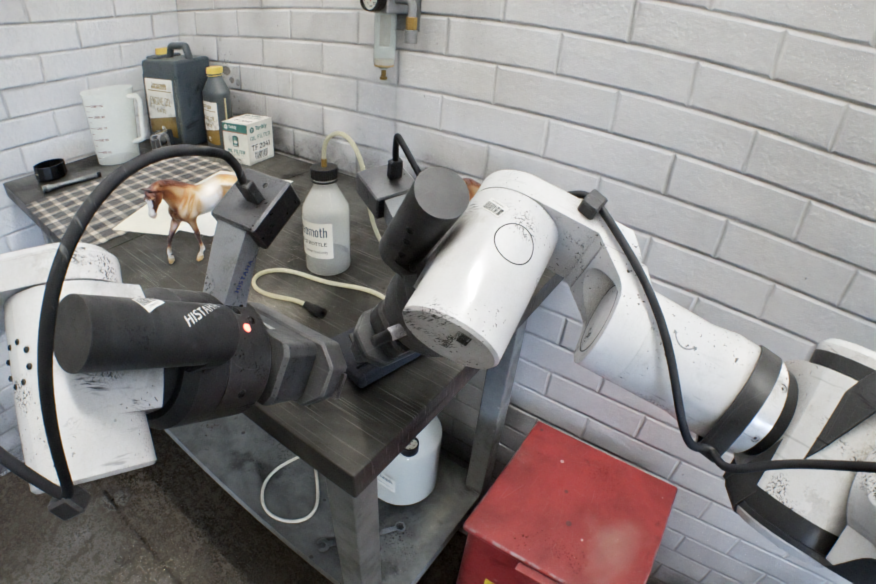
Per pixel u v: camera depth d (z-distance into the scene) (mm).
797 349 711
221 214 293
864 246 587
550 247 302
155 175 1061
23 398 183
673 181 728
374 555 723
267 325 361
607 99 730
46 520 1156
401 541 1088
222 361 255
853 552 204
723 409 262
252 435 1308
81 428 186
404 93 944
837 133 552
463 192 280
